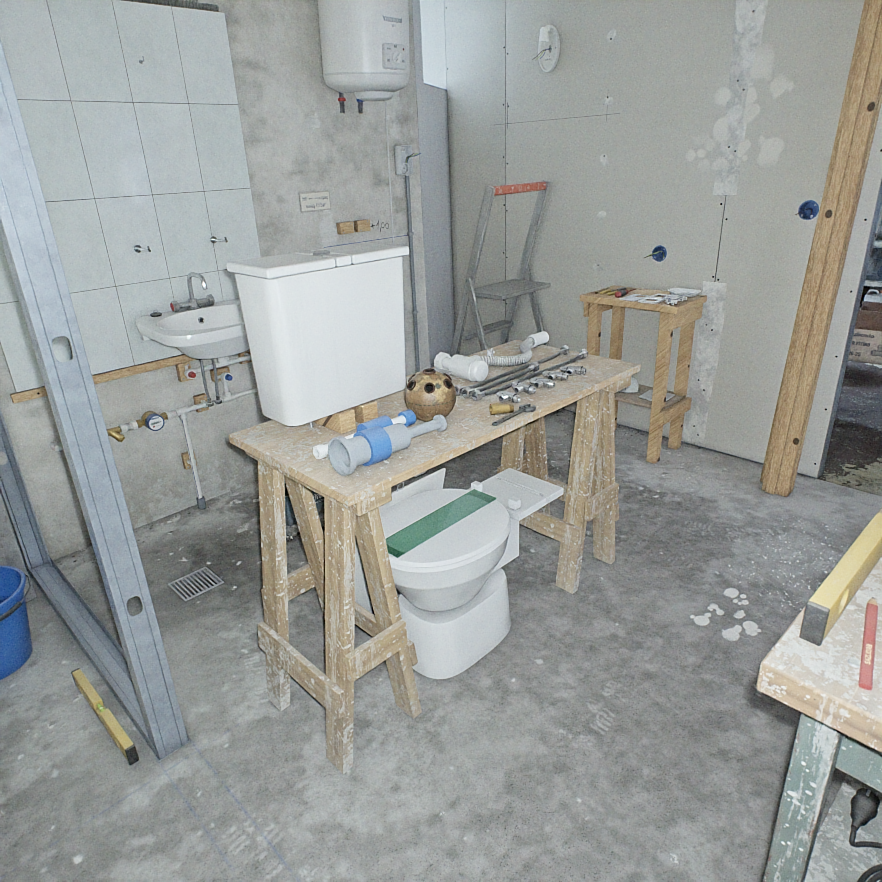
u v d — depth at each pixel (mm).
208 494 2882
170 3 2284
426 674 1845
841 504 2615
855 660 723
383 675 1858
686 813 1437
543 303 3568
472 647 1867
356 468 1372
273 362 1417
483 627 1885
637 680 1799
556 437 3350
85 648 2021
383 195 3127
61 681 1896
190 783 1562
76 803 1528
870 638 746
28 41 2032
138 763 1622
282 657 1645
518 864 1350
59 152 2161
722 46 2567
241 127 2558
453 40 3469
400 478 1347
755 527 2486
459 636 1818
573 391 1753
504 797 1491
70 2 2081
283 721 1721
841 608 790
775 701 1712
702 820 1421
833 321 2579
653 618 2032
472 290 3258
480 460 3137
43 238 1167
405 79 2632
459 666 1848
